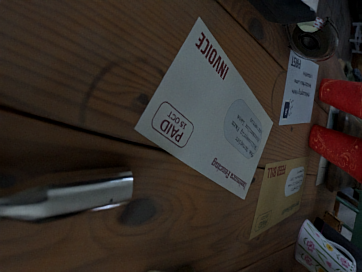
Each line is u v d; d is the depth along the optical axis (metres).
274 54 0.274
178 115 0.174
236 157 0.231
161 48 0.161
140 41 0.150
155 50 0.158
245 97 0.235
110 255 0.141
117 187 0.122
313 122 0.399
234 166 0.229
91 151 0.130
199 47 0.185
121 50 0.141
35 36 0.108
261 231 0.288
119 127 0.142
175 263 0.183
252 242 0.275
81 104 0.125
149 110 0.157
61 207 0.097
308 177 0.408
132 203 0.151
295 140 0.344
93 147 0.131
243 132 0.236
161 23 0.160
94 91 0.130
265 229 0.296
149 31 0.154
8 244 0.102
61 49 0.117
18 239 0.105
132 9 0.144
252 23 0.237
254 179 0.264
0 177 0.099
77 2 0.121
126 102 0.145
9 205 0.085
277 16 0.224
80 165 0.126
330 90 0.385
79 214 0.105
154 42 0.157
